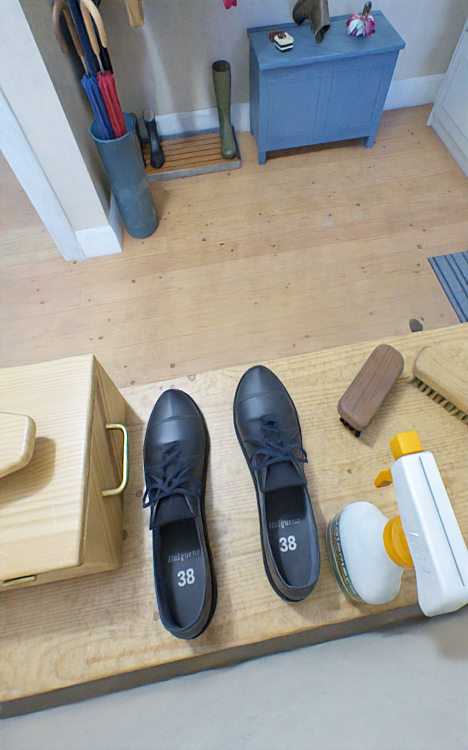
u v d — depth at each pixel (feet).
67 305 5.194
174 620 1.140
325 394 1.586
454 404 1.447
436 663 0.840
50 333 4.976
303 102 5.771
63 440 1.125
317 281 5.210
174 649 1.183
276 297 5.103
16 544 0.991
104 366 4.694
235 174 6.434
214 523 1.360
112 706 1.096
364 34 5.368
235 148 6.411
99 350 4.812
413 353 1.663
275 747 0.613
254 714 0.778
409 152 6.543
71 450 1.109
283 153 6.671
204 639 1.193
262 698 0.866
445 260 5.291
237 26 5.745
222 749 0.650
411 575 1.253
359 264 5.332
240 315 4.982
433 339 1.693
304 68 5.377
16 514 1.028
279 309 5.004
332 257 5.416
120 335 4.911
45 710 1.239
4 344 4.922
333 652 1.139
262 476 1.217
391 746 0.537
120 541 1.316
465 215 5.728
